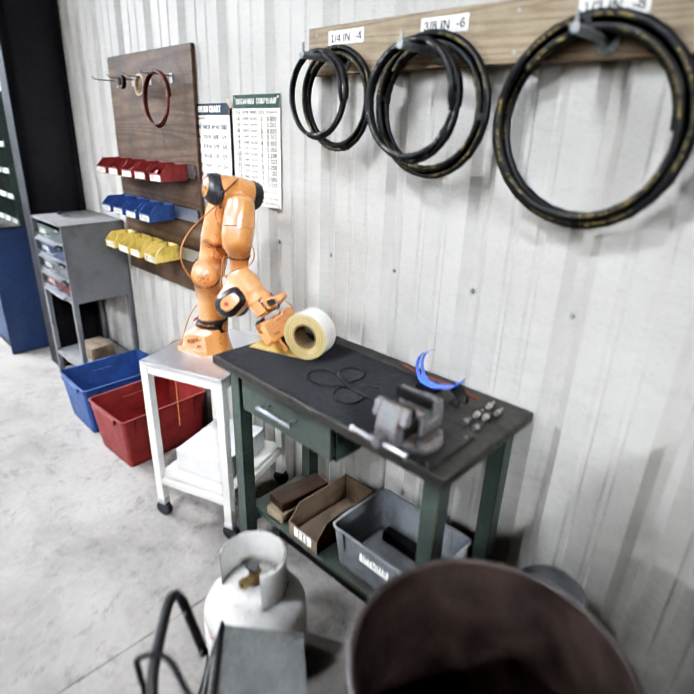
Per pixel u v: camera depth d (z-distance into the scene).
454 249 1.549
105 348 3.396
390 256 1.751
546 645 1.017
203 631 1.752
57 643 1.686
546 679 1.036
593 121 1.201
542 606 1.001
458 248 1.539
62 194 3.385
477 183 1.458
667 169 1.040
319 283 2.009
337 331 2.006
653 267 1.188
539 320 1.418
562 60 1.175
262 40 1.888
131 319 3.300
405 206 1.634
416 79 1.491
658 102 1.098
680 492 1.269
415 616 1.065
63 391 3.292
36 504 2.308
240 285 1.751
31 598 1.845
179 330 2.986
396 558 1.817
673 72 0.987
